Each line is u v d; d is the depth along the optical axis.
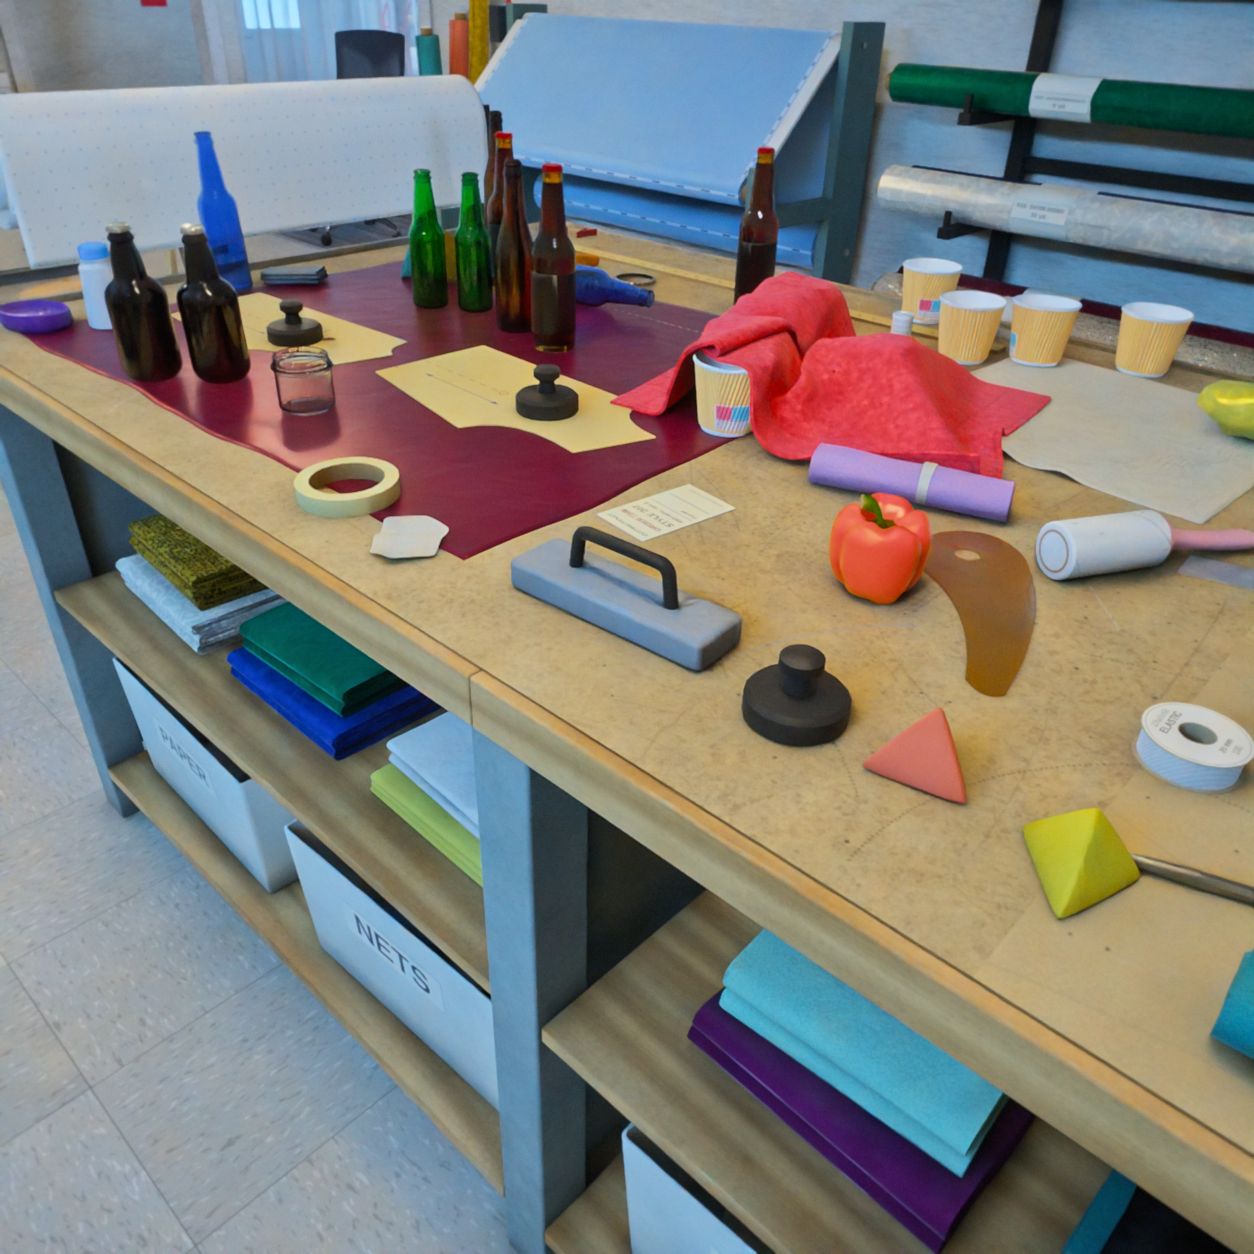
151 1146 1.359
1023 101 2.626
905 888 0.584
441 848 1.154
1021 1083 0.518
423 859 1.149
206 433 1.126
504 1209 1.302
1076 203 2.650
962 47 3.029
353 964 1.418
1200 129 2.401
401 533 0.932
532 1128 1.066
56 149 1.489
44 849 1.808
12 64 5.039
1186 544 0.919
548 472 1.062
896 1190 0.802
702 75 3.237
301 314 1.520
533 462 1.083
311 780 1.256
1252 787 0.668
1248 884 0.595
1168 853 0.614
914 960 0.542
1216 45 2.607
